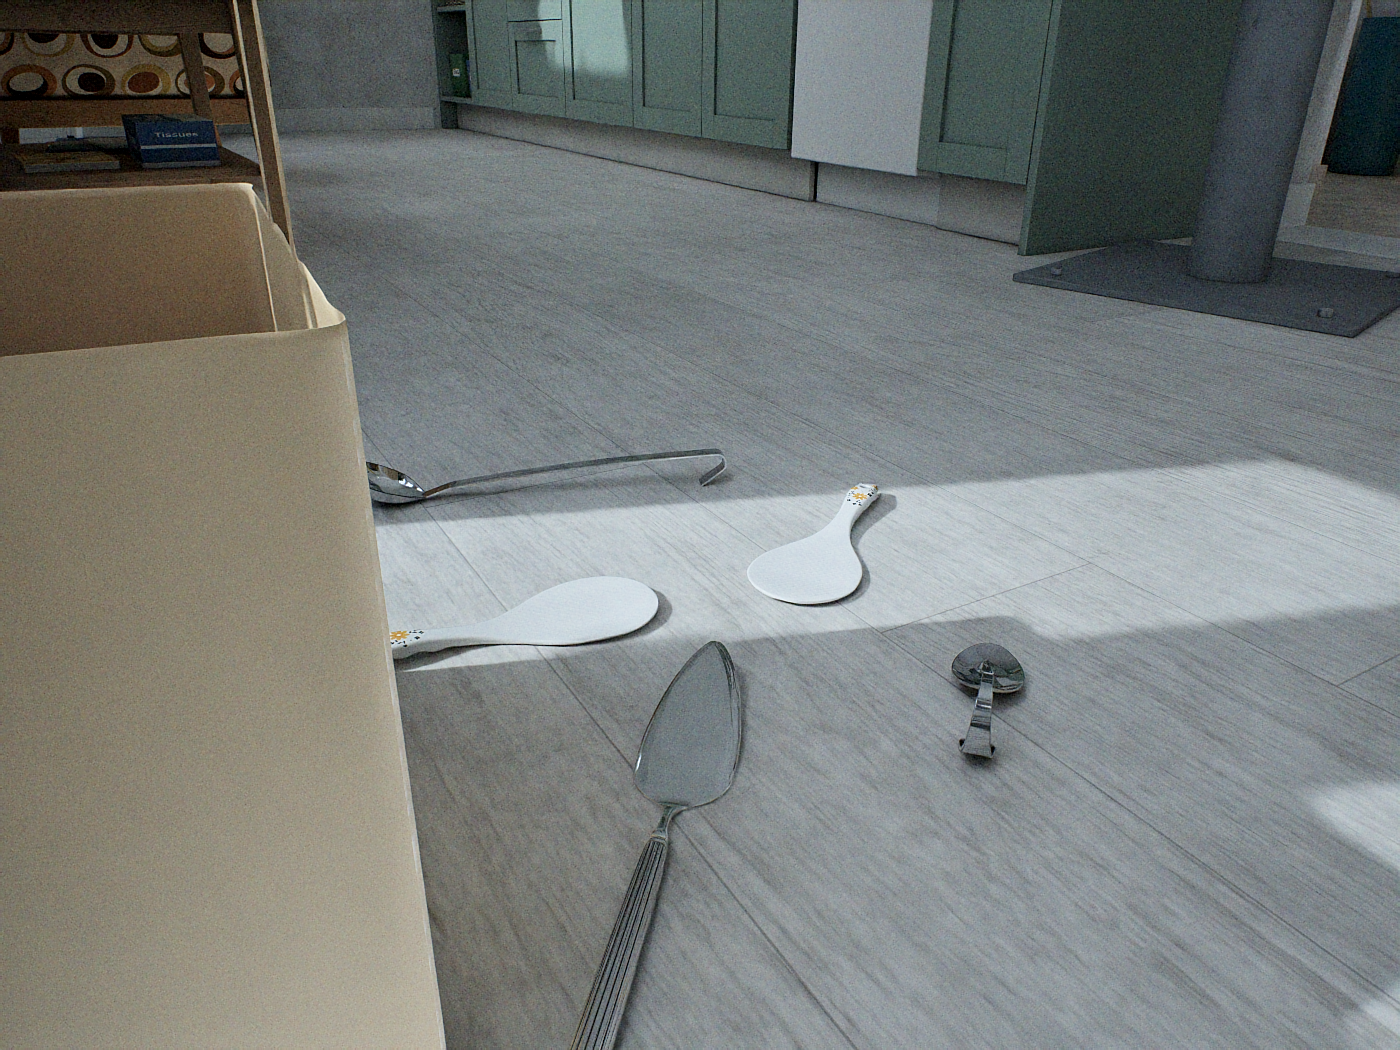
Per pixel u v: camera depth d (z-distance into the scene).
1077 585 0.682
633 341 1.241
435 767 0.500
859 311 1.402
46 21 1.437
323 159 3.202
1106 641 0.617
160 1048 0.276
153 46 2.269
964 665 0.583
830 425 0.969
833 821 0.469
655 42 2.777
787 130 2.331
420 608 0.642
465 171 2.942
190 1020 0.277
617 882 0.433
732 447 0.912
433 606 0.645
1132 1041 0.366
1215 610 0.653
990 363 1.173
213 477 0.225
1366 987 0.389
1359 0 2.166
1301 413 1.021
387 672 0.264
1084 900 0.427
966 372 1.138
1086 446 0.926
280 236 0.344
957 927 0.413
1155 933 0.411
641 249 1.819
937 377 1.119
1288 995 0.385
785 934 0.408
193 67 2.083
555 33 3.299
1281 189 1.502
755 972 0.391
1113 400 1.052
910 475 0.857
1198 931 0.413
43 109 2.219
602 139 3.314
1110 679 0.579
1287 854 0.453
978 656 0.593
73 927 0.251
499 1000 0.378
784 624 0.630
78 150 1.780
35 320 0.440
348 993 0.298
